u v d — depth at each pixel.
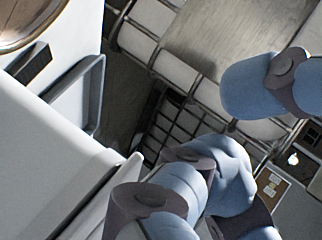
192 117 4.399
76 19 0.512
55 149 0.203
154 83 4.423
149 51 2.088
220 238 0.150
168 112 4.526
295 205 8.887
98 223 0.209
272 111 0.155
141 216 0.100
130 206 0.103
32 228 0.184
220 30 1.955
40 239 0.182
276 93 0.146
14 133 0.203
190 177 0.127
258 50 1.921
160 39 2.043
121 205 0.102
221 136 0.153
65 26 0.501
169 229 0.095
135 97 4.185
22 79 0.467
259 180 9.011
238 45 1.939
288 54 0.149
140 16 2.075
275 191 8.950
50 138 0.205
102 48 2.964
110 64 3.234
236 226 0.147
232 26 1.942
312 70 0.136
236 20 1.936
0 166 0.195
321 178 9.212
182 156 0.138
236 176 0.148
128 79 3.737
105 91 3.468
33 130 0.206
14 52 0.449
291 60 0.146
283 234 8.564
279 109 0.153
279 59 0.151
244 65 0.159
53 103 0.580
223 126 4.286
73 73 0.566
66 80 0.559
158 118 4.664
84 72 0.567
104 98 3.539
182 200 0.111
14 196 0.190
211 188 0.141
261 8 1.909
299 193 9.024
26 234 0.182
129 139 4.893
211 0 1.958
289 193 8.991
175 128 4.582
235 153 0.150
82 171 0.199
